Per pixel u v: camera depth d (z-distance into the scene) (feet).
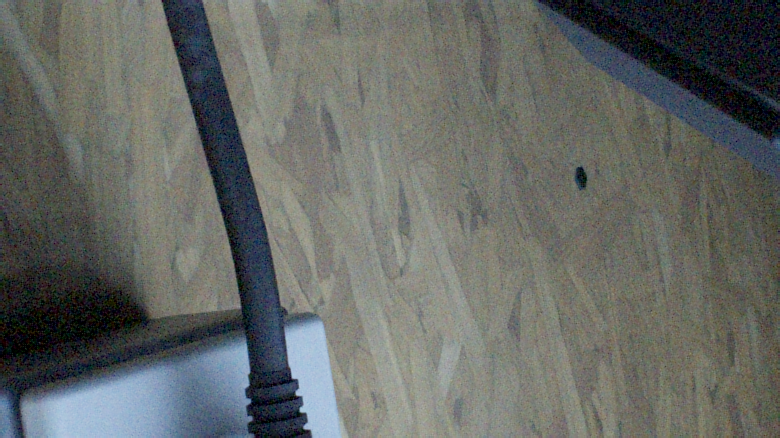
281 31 1.560
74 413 1.089
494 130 1.835
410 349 1.669
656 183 2.124
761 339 2.321
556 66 1.955
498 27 1.863
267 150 1.526
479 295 1.777
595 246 1.984
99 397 1.107
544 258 1.890
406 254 1.681
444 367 1.713
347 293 1.598
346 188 1.614
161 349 1.206
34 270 1.292
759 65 0.488
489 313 1.789
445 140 1.757
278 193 1.532
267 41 1.543
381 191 1.658
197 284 1.435
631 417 2.010
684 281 2.157
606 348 1.980
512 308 1.826
